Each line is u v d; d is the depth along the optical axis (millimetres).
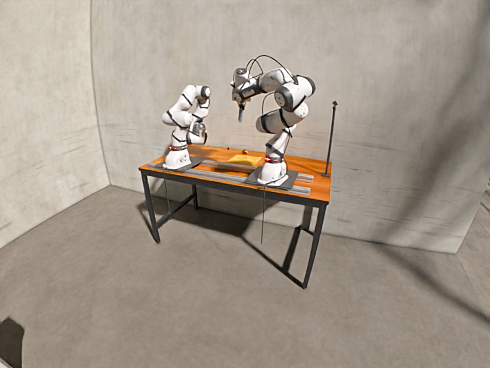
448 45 1117
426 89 1345
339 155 1853
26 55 1571
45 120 2049
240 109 1585
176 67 2071
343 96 1647
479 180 1375
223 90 2004
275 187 1331
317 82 1680
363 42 1406
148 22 1956
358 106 1631
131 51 2174
